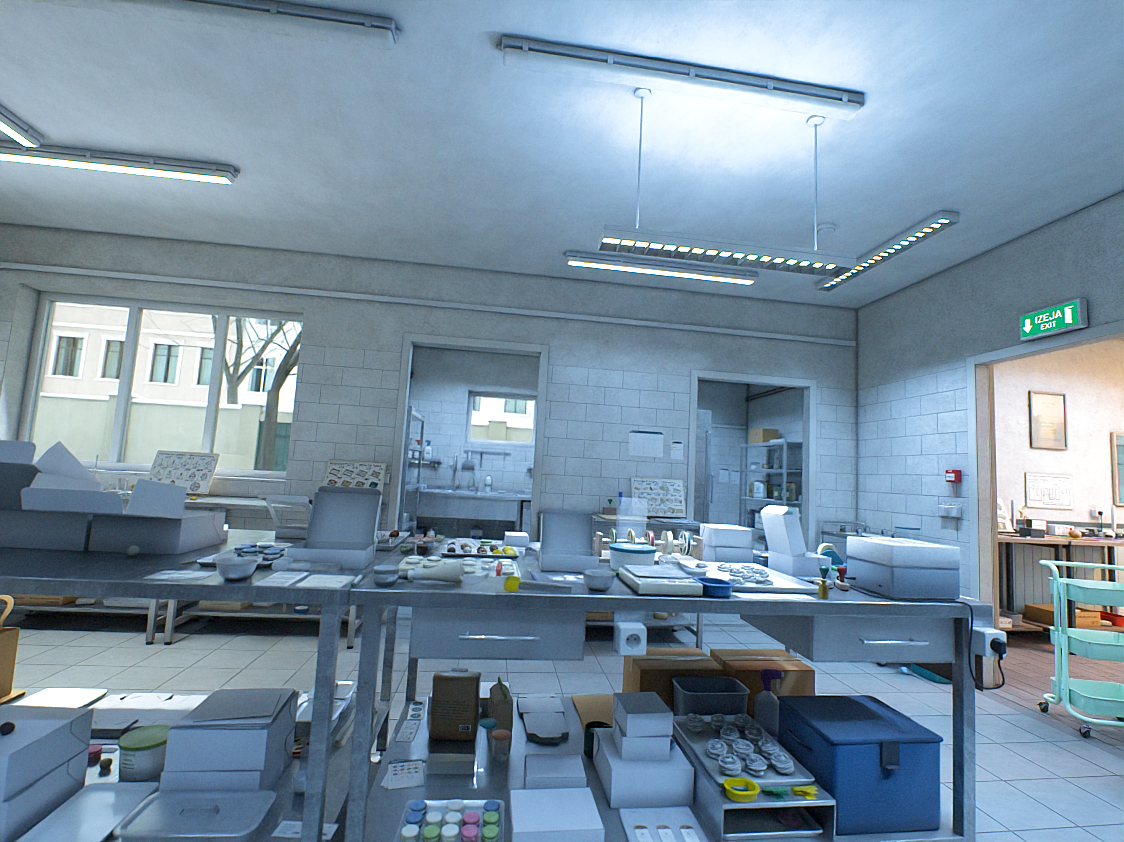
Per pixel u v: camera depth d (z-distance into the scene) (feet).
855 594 5.030
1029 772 7.380
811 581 5.363
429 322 13.652
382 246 12.802
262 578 4.313
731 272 12.959
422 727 6.268
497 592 4.316
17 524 4.921
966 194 9.130
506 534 7.142
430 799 4.906
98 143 9.029
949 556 4.984
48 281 12.526
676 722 5.951
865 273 12.760
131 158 9.301
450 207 10.695
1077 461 15.876
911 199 9.404
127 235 12.861
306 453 12.947
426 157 8.994
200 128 8.486
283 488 12.802
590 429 13.944
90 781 4.821
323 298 13.352
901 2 5.595
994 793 6.816
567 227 11.288
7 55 7.031
